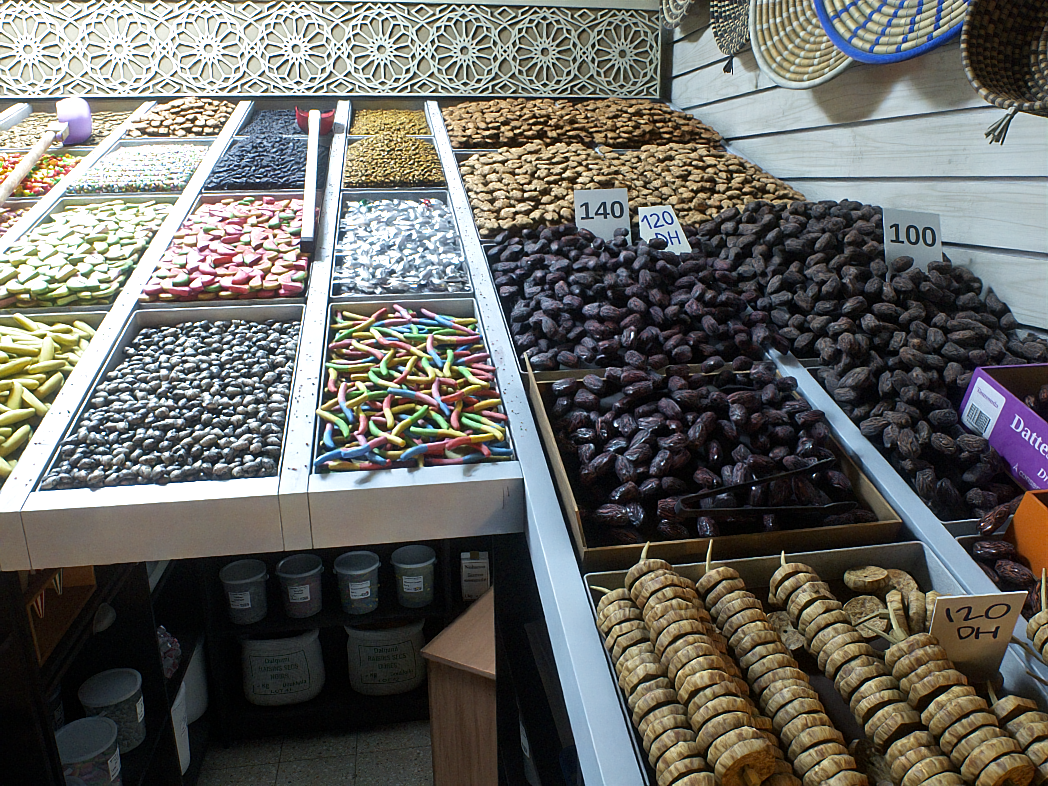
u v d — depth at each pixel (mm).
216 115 2055
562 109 2078
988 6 972
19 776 1360
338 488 816
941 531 800
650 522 823
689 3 2100
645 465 852
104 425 888
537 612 1445
